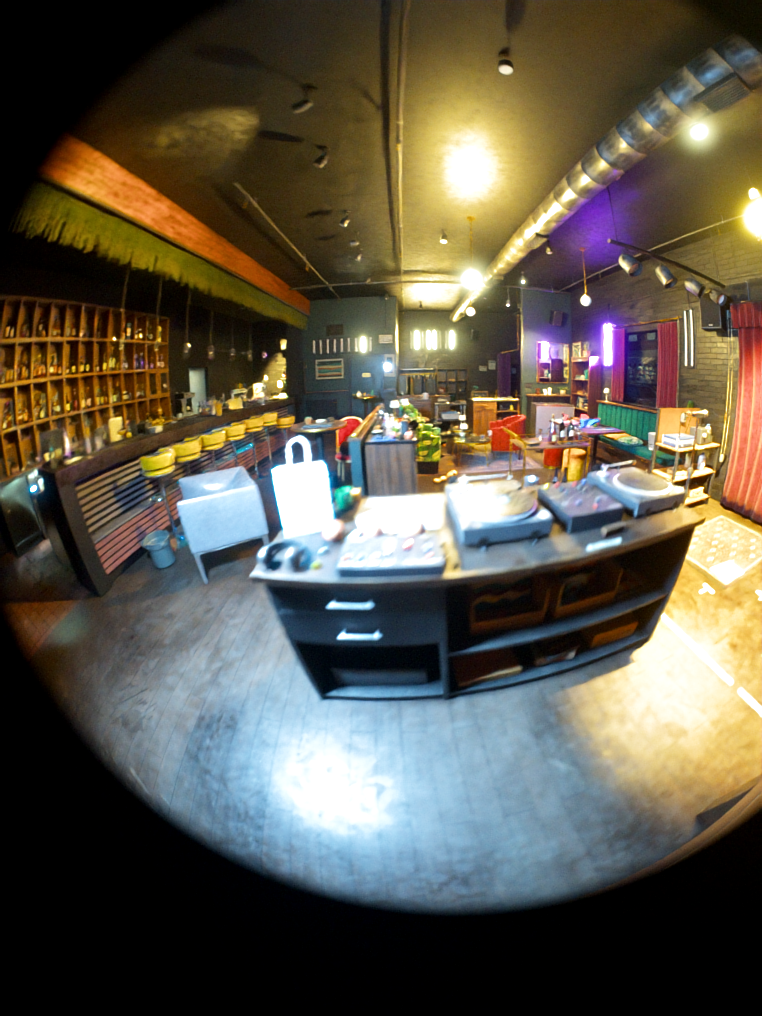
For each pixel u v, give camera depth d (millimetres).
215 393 6530
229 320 6948
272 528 2664
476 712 988
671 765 418
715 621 1205
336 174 2097
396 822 365
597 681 1075
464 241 4045
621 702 898
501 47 715
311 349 7176
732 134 752
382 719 921
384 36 588
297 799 365
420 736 843
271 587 830
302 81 823
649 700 850
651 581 1301
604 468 1505
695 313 3158
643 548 1453
